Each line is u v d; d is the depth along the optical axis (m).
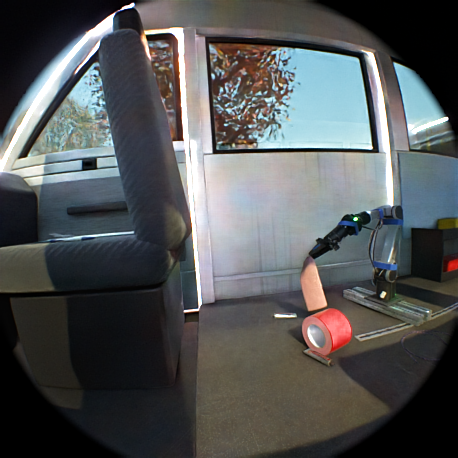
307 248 1.355
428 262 1.229
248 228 1.301
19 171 1.051
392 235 0.931
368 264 1.418
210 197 1.262
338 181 1.353
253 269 1.321
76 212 1.058
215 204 1.268
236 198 1.281
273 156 1.292
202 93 1.218
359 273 1.414
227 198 1.274
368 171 1.376
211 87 1.220
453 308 0.798
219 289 1.303
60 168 1.083
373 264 0.962
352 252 1.396
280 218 1.321
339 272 1.394
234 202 1.281
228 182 1.269
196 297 1.218
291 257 1.346
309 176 1.327
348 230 0.848
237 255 1.303
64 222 1.094
